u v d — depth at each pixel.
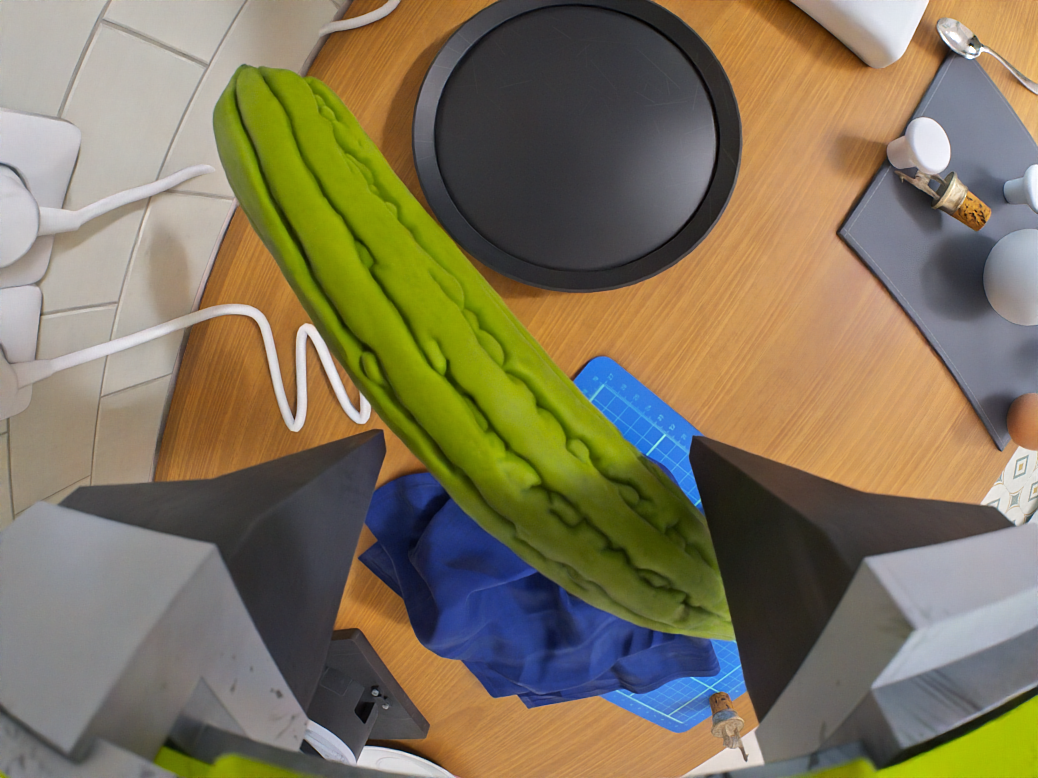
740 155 0.211
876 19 0.163
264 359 0.298
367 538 0.323
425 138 0.232
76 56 0.108
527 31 0.213
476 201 0.241
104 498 0.051
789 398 0.260
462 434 0.080
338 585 0.076
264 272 0.283
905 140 0.182
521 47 0.216
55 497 0.225
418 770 0.394
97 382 0.230
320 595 0.068
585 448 0.086
